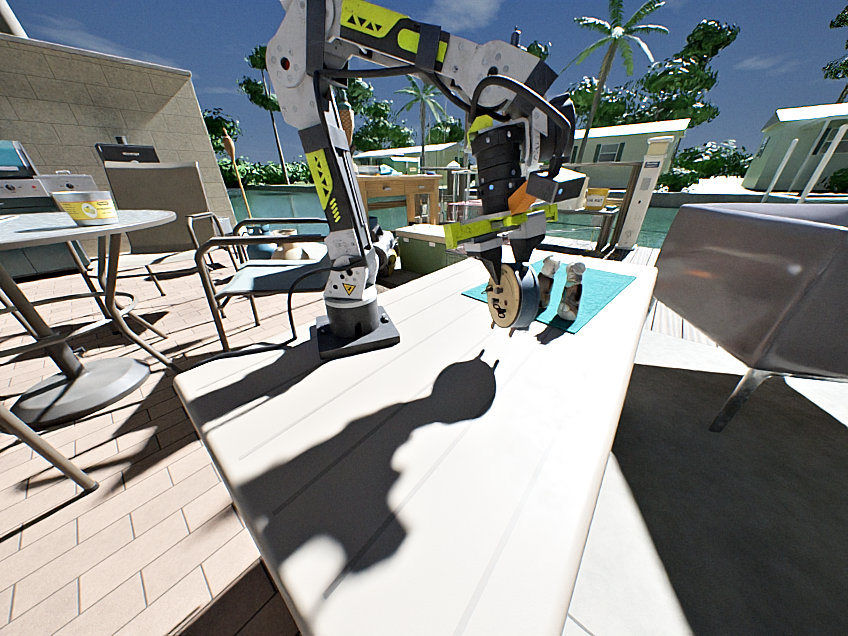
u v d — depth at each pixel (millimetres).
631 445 952
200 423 342
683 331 1633
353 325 474
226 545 708
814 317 746
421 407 358
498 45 287
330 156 364
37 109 2861
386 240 2534
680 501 788
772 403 1115
